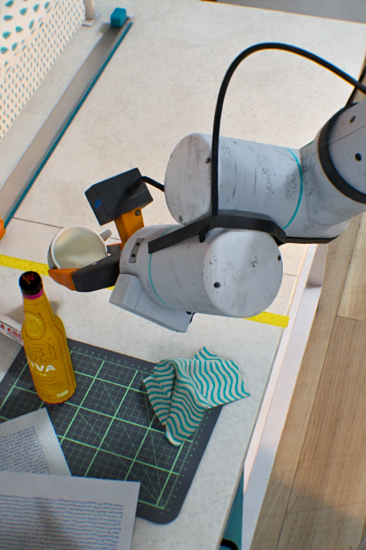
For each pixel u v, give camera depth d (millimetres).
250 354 1240
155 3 1855
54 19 1648
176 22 1804
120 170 1504
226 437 1151
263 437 2063
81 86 1647
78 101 1625
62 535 1062
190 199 924
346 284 2507
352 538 1998
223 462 1127
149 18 1816
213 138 878
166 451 1137
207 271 886
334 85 1650
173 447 1140
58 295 1320
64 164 1518
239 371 1221
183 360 1178
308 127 1569
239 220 900
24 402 1191
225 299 892
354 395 2257
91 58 1707
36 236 1404
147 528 1069
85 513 1080
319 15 3153
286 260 1357
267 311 1291
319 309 2449
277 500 2067
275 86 1652
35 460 1131
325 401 2247
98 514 1079
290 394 2141
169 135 1563
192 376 1179
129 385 1206
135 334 1268
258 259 911
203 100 1628
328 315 2434
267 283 919
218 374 1199
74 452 1138
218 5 1844
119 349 1251
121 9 1780
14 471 1121
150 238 1001
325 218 966
